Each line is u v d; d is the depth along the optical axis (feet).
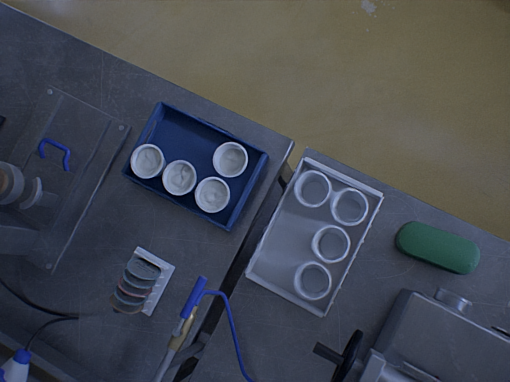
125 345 3.931
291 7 7.035
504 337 2.933
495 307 3.561
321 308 3.726
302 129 6.775
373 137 6.614
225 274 3.888
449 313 2.988
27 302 4.079
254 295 3.831
